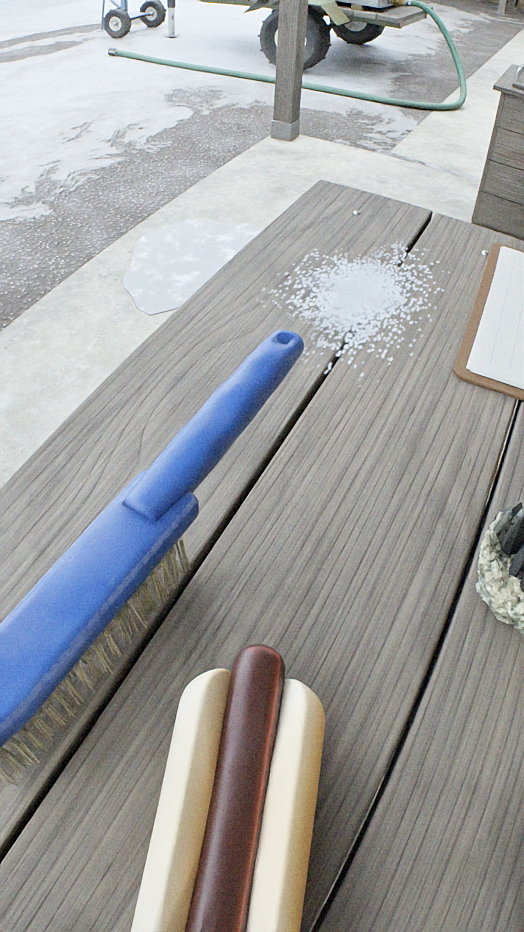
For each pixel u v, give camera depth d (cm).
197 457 30.1
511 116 189.1
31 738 25.5
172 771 23.3
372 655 31.0
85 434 40.1
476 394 44.3
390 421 42.1
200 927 18.6
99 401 42.1
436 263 56.1
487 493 38.4
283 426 41.3
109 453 39.1
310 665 30.6
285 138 275.7
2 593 32.2
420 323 49.6
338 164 260.2
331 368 46.8
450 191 249.6
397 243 58.1
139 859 23.7
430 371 45.7
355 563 34.7
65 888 22.5
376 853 24.4
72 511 36.0
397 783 26.6
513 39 542.1
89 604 25.5
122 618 29.7
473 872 23.6
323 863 24.0
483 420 42.6
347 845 24.6
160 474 29.3
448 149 284.6
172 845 20.9
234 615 32.2
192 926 18.8
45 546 34.3
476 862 23.9
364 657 30.9
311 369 45.2
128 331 174.9
